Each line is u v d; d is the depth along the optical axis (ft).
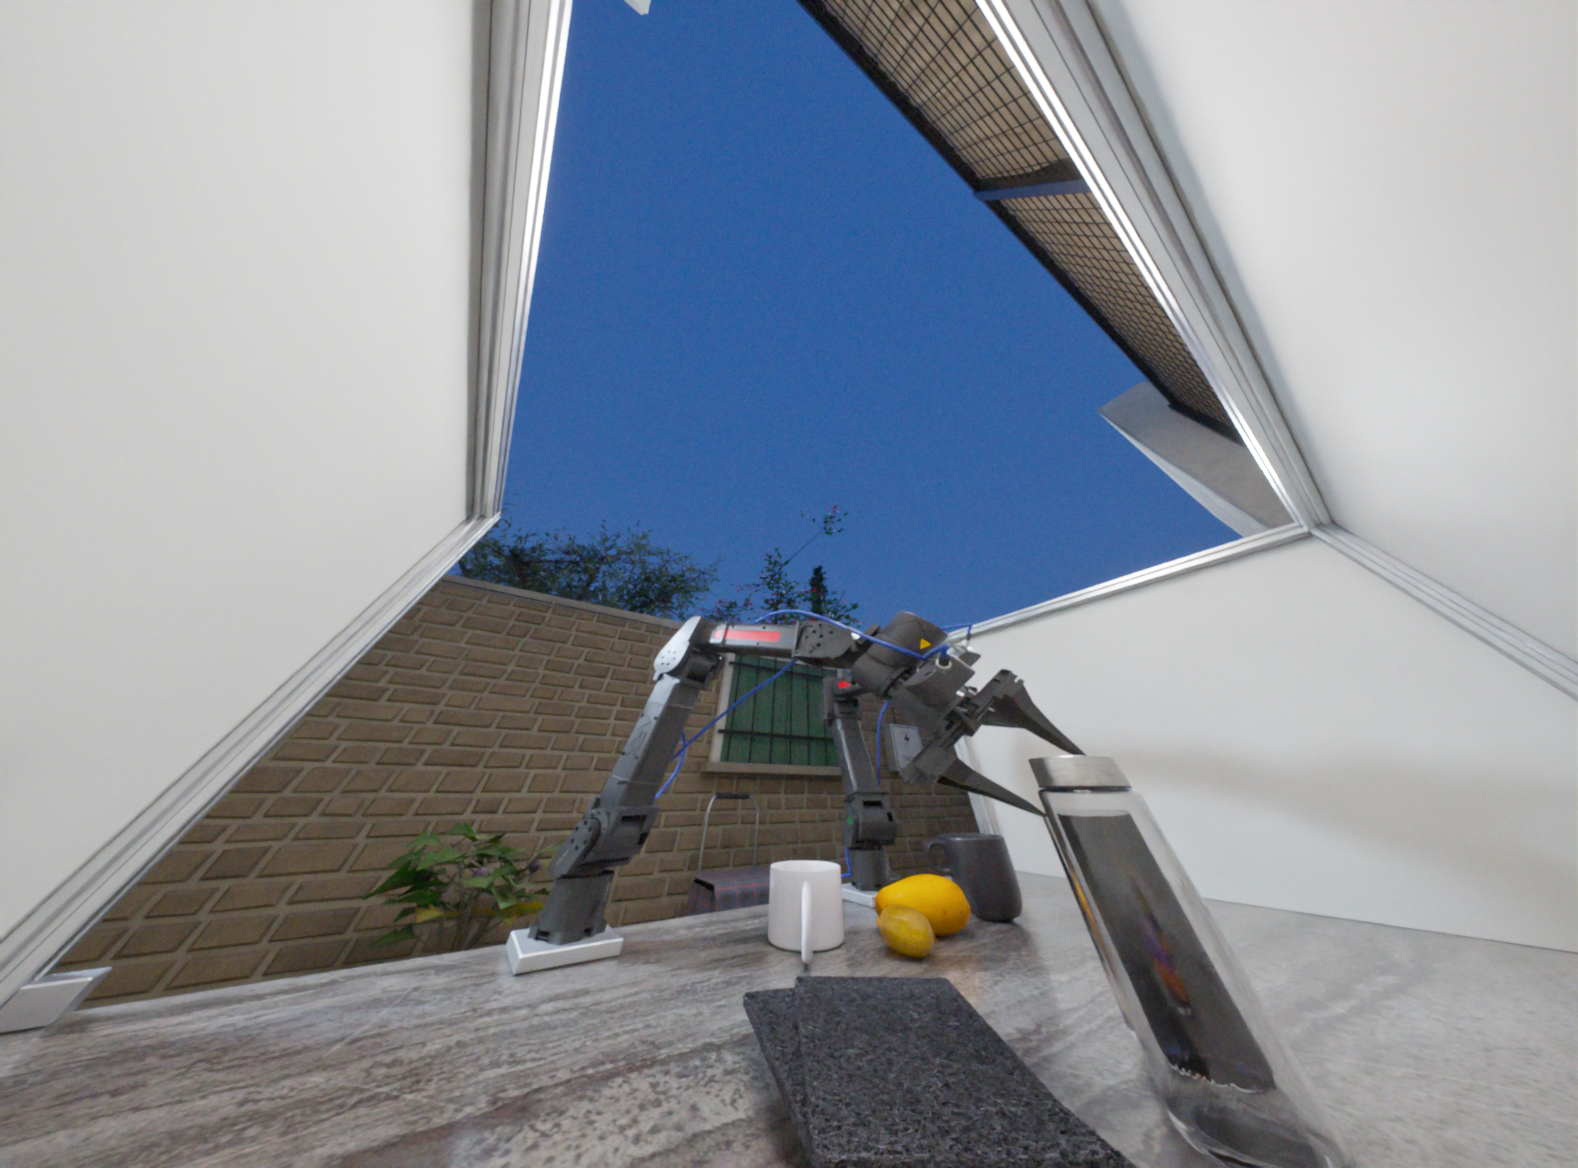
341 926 3.827
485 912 3.379
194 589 0.823
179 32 0.435
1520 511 1.007
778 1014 0.760
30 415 0.487
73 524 0.582
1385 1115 0.623
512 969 1.094
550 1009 0.908
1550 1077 0.710
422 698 5.254
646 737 1.578
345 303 0.787
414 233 0.845
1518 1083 0.694
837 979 0.859
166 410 0.611
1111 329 4.769
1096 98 0.835
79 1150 0.548
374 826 4.331
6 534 0.524
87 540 0.608
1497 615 1.597
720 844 5.961
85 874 0.945
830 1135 0.470
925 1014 0.737
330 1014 0.882
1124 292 3.484
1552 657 1.480
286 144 0.571
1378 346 0.898
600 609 7.482
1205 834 2.005
